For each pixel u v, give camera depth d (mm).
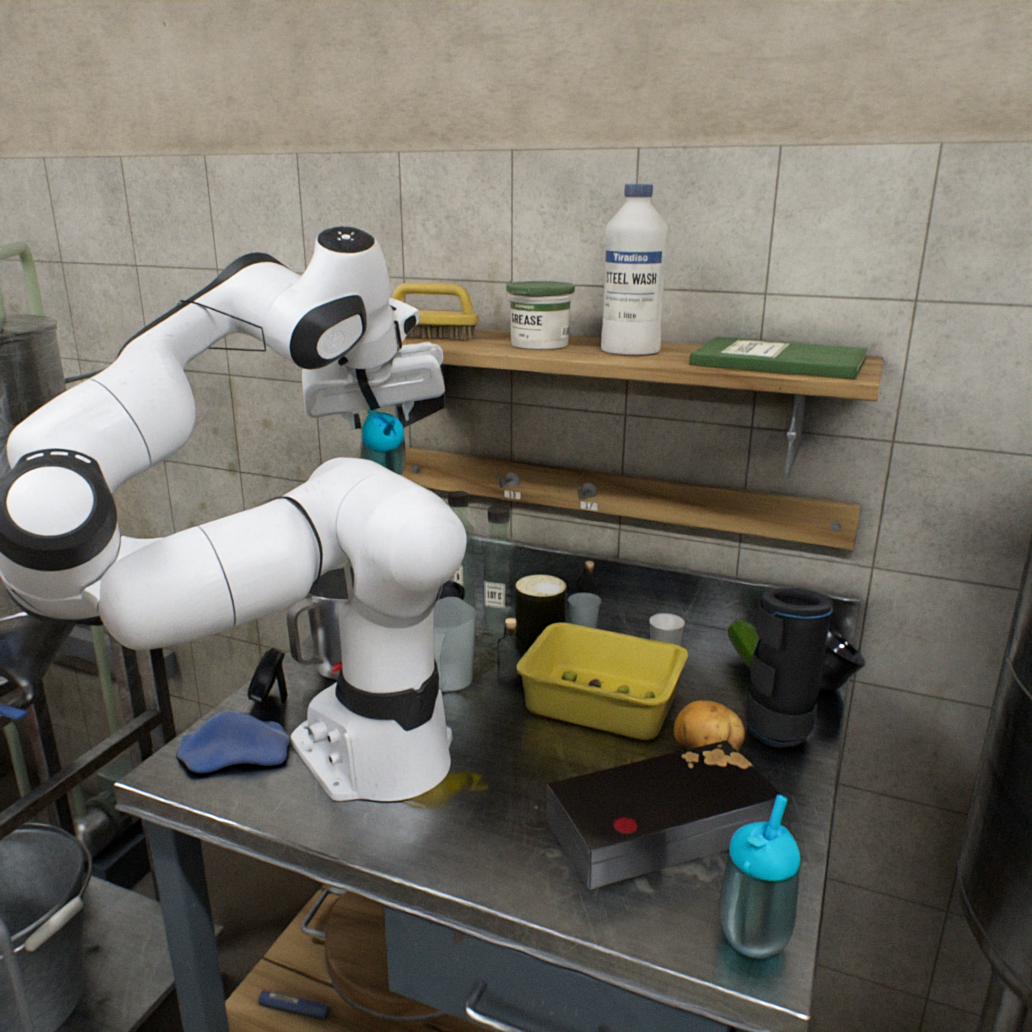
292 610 1241
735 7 1168
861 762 1446
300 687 1279
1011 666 963
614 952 839
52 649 1362
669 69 1223
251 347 1667
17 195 1777
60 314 1837
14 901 1549
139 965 1552
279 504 914
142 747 1654
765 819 970
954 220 1146
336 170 1476
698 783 992
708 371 1139
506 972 902
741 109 1203
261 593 871
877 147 1154
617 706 1145
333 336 1047
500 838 984
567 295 1267
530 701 1202
